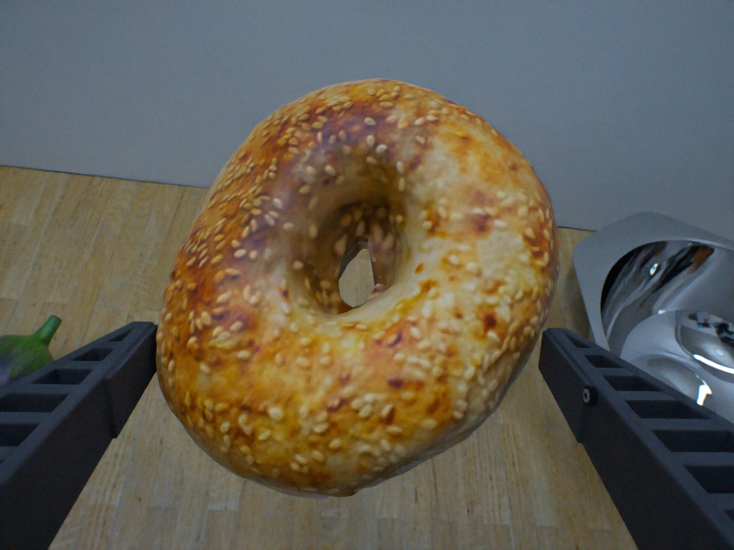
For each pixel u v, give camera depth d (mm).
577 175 391
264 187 131
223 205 136
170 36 316
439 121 132
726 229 430
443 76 334
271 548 274
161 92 343
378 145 132
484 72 331
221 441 116
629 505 95
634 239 342
